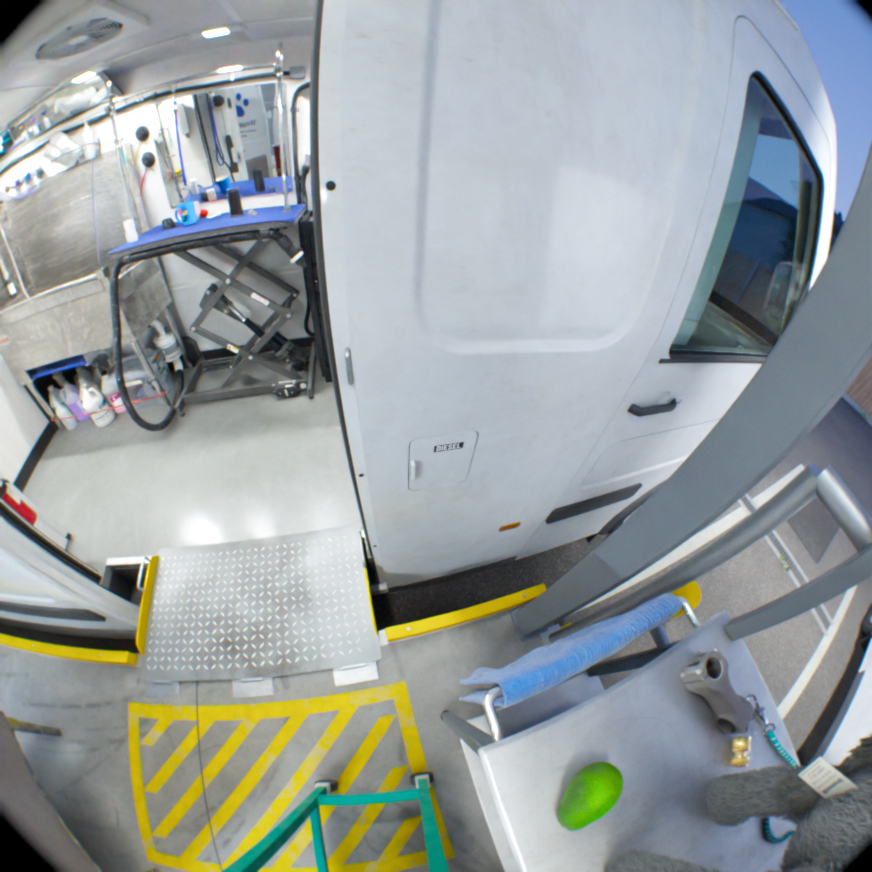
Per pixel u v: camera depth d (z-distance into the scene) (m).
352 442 0.632
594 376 0.654
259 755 0.619
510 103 0.293
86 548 0.904
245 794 0.515
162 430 1.457
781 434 0.258
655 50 0.246
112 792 0.322
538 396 0.648
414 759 0.697
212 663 0.779
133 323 1.155
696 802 0.182
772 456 0.271
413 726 0.772
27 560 0.408
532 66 0.262
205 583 0.967
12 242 0.703
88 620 0.633
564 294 0.502
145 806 0.350
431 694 0.851
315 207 0.368
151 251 0.941
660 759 0.234
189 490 1.238
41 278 0.981
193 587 0.944
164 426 1.399
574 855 0.161
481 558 1.340
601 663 0.652
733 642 0.337
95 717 0.486
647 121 0.329
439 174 0.337
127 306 1.096
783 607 0.268
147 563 0.962
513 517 1.091
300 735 0.695
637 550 0.500
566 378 0.633
